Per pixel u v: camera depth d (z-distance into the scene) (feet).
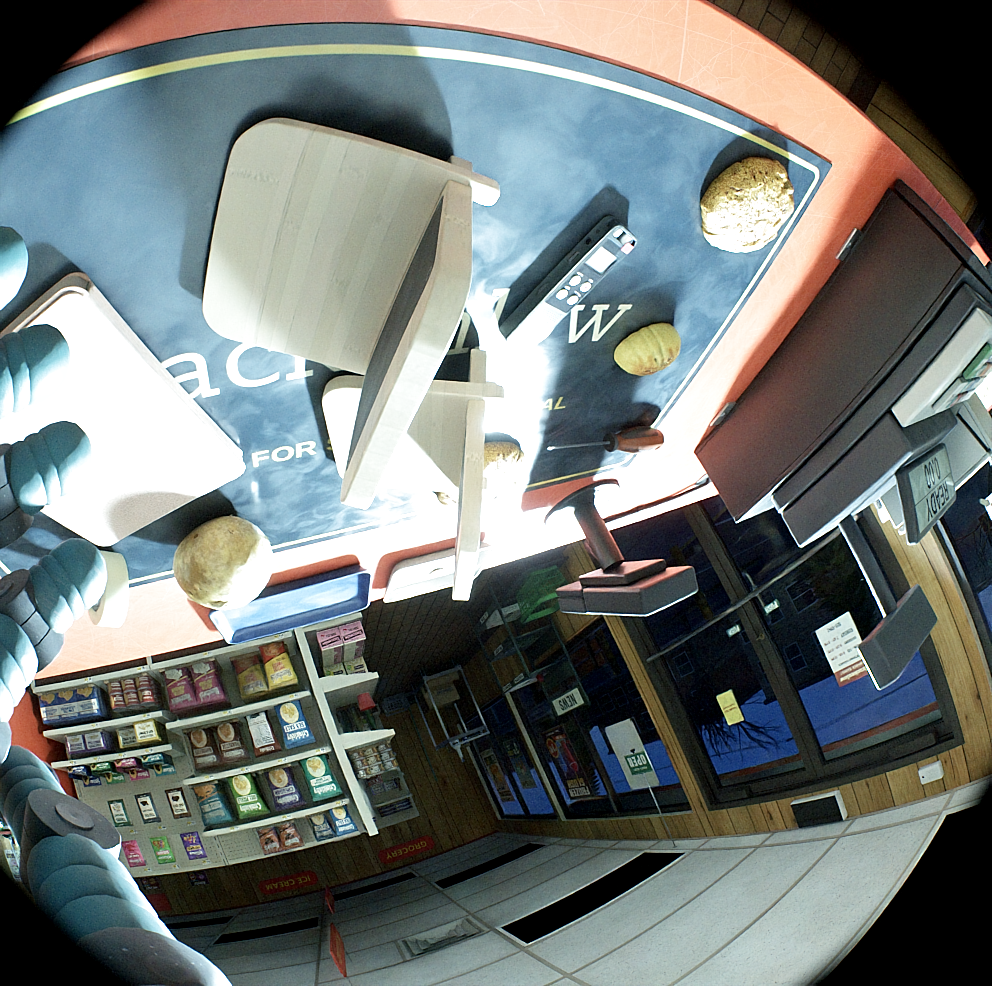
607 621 11.175
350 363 0.789
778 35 2.808
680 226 0.947
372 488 0.588
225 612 1.653
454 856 19.166
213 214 0.595
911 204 0.919
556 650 13.424
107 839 0.174
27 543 0.932
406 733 23.588
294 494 1.261
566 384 1.316
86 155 0.413
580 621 12.173
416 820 21.433
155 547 1.190
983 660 3.675
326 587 1.792
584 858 11.806
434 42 0.488
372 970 7.566
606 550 1.963
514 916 9.095
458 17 0.464
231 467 1.010
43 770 0.199
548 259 0.926
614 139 0.715
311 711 10.325
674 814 9.901
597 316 1.125
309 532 1.443
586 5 0.475
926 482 1.393
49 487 0.241
